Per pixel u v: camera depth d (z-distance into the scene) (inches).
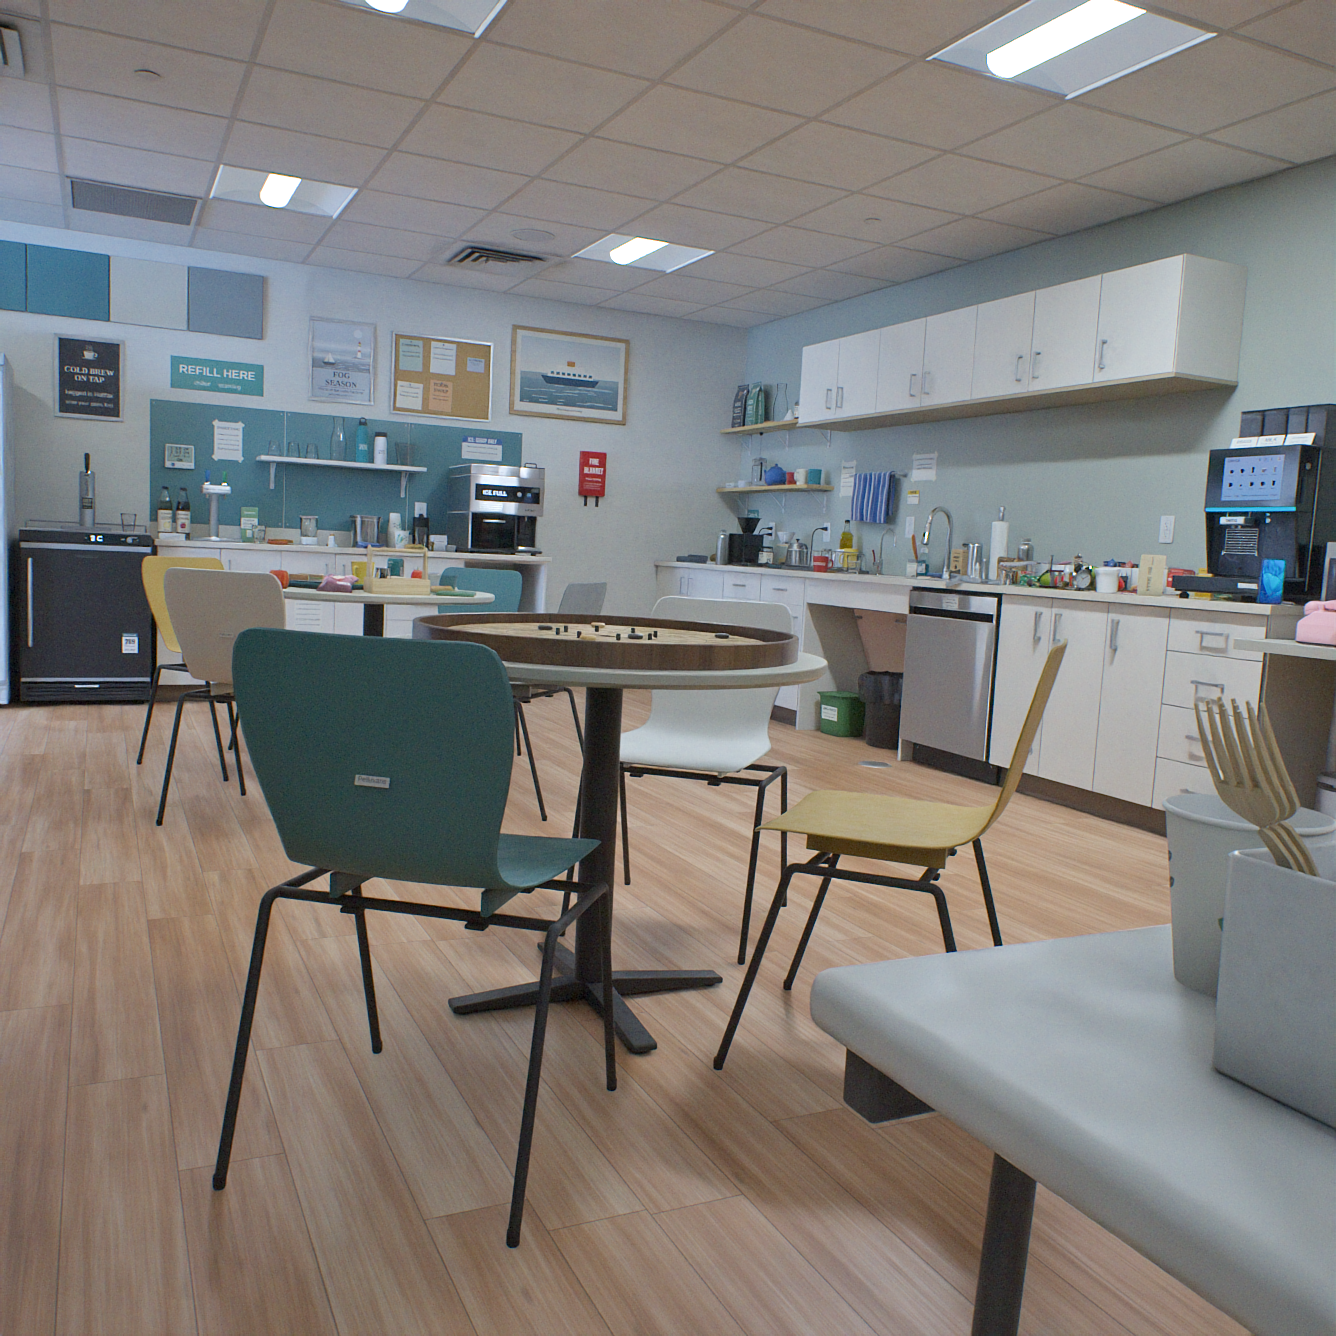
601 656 79.42
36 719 218.39
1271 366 177.51
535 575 284.05
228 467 267.73
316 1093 78.64
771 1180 70.59
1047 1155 17.75
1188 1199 15.74
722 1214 66.71
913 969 23.90
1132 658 171.02
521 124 172.45
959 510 241.82
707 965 106.64
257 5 137.57
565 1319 57.00
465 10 138.79
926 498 251.45
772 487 293.65
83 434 254.46
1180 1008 22.49
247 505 270.43
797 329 297.80
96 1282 58.01
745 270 254.79
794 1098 81.40
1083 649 179.52
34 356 248.81
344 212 224.53
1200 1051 20.51
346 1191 67.12
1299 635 142.98
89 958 100.78
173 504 263.69
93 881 122.30
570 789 180.05
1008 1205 23.52
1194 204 189.96
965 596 202.88
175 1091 77.93
